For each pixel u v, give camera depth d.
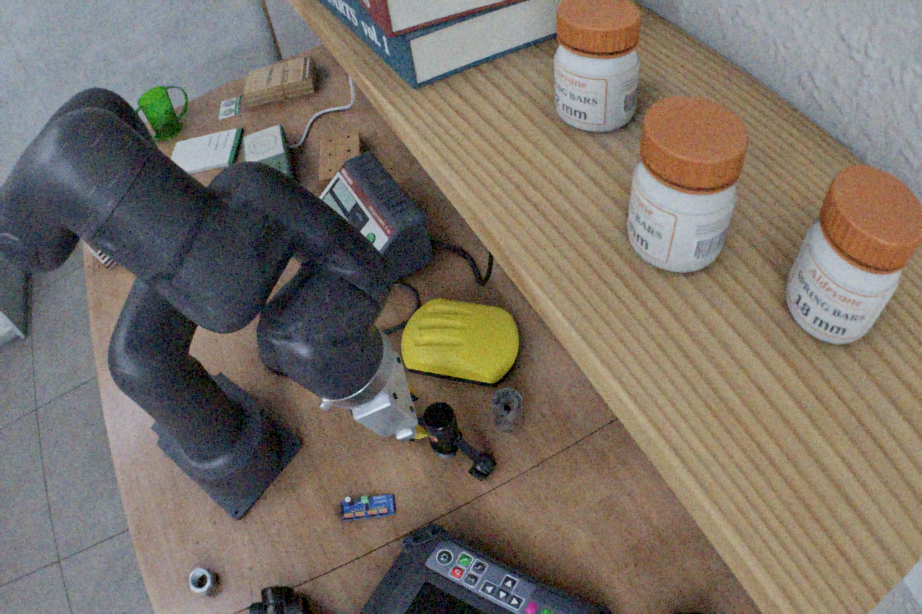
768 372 0.222
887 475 0.189
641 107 0.322
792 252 0.255
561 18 0.271
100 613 1.402
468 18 0.330
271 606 0.599
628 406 0.222
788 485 0.194
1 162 1.965
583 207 0.280
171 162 0.380
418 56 0.335
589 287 0.253
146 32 1.986
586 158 0.300
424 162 0.323
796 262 0.226
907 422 0.200
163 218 0.363
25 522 1.572
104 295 0.941
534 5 0.349
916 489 0.184
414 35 0.322
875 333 0.225
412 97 0.343
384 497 0.704
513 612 0.581
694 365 0.227
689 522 0.653
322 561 0.664
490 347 0.773
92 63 1.943
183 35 2.079
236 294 0.405
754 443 0.205
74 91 1.973
